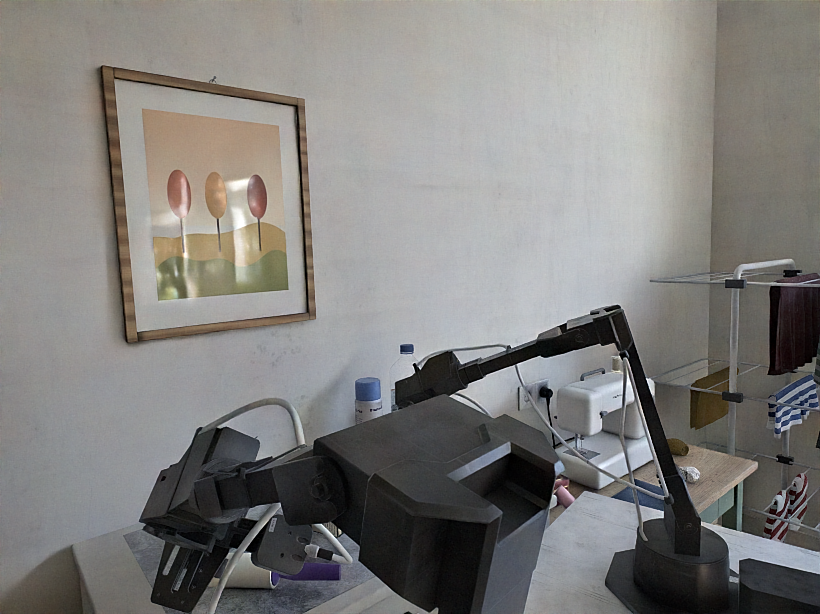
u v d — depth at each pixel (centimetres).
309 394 126.9
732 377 187.3
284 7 117.3
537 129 174.6
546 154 178.3
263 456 120.4
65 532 96.9
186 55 105.1
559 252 186.1
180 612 76.5
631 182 213.6
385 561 20.2
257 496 32.2
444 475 21.1
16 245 89.9
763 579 75.0
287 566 50.9
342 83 127.6
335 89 126.5
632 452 162.4
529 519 22.2
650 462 171.9
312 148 123.6
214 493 35.5
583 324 77.0
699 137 249.4
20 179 89.8
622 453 159.7
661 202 230.2
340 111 127.7
